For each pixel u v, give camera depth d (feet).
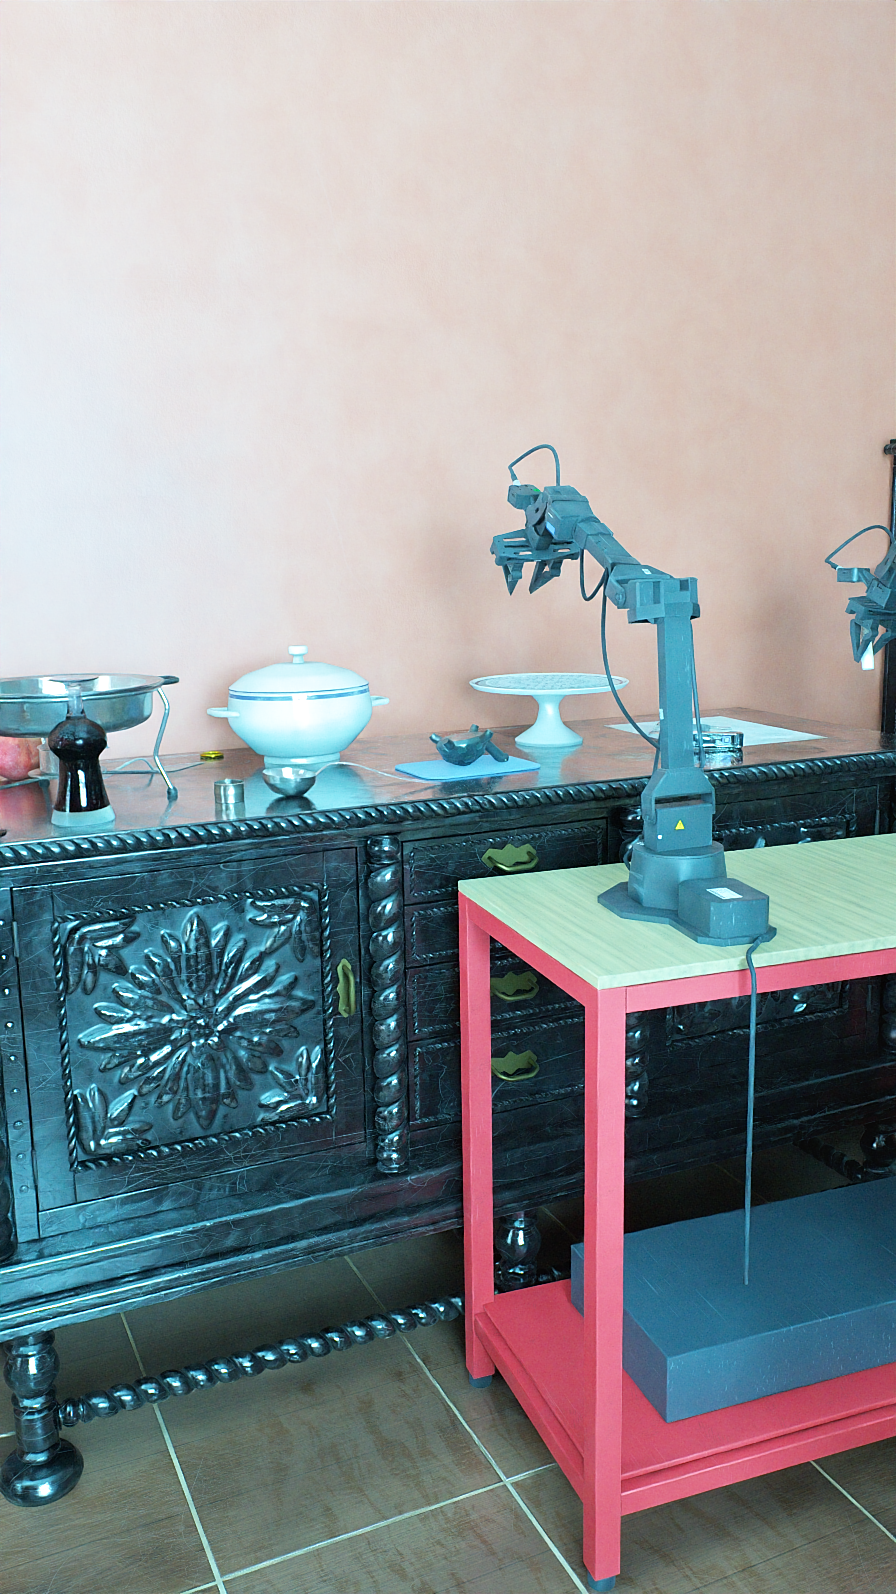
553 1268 7.258
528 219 8.470
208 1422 6.594
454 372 8.432
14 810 6.204
